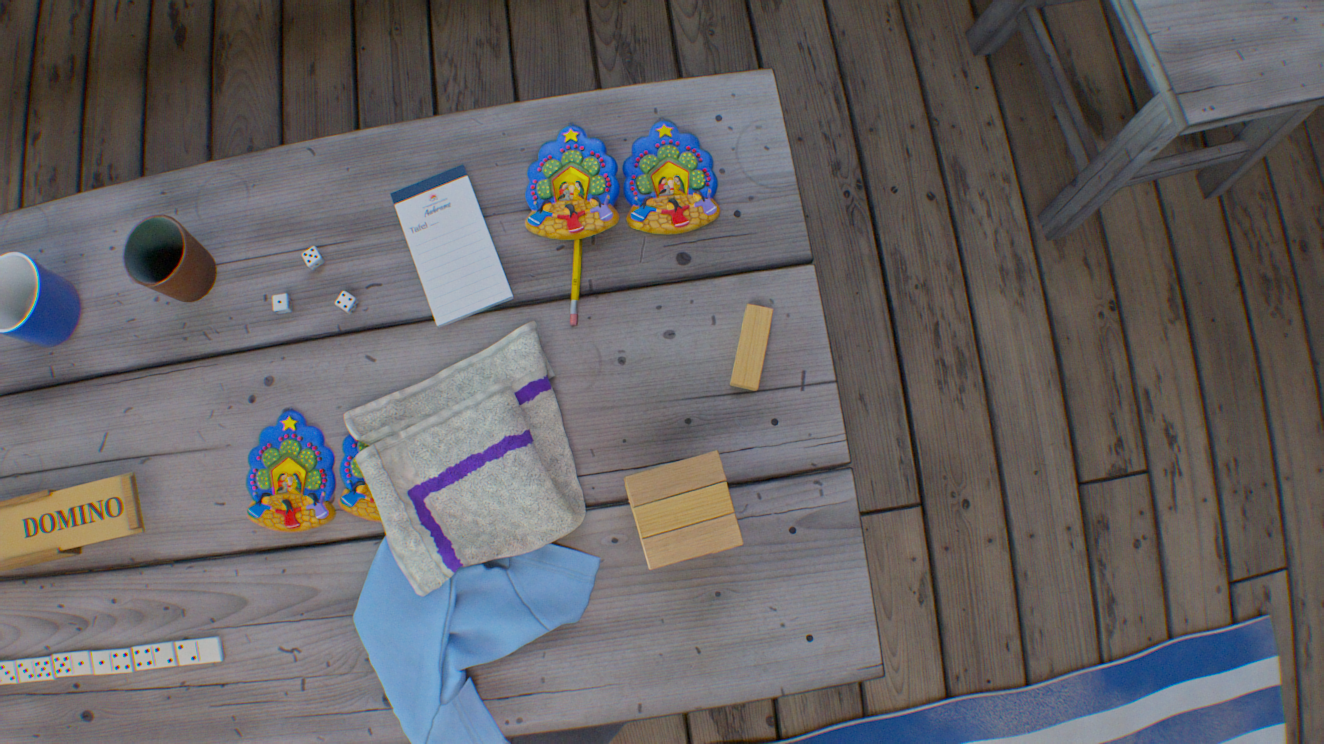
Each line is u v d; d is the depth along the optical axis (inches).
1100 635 53.79
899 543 54.54
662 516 32.22
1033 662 53.50
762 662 36.65
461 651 35.87
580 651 36.66
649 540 32.09
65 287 37.20
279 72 58.70
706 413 38.08
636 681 36.50
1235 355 56.42
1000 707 52.67
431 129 39.81
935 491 55.00
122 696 36.00
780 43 59.14
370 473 36.01
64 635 36.33
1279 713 52.45
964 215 57.55
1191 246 57.49
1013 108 58.72
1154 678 52.92
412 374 38.20
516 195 39.38
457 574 36.07
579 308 38.66
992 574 54.28
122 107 58.30
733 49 59.01
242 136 57.95
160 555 36.95
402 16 59.24
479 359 37.86
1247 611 53.90
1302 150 58.80
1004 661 53.50
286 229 39.10
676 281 39.15
